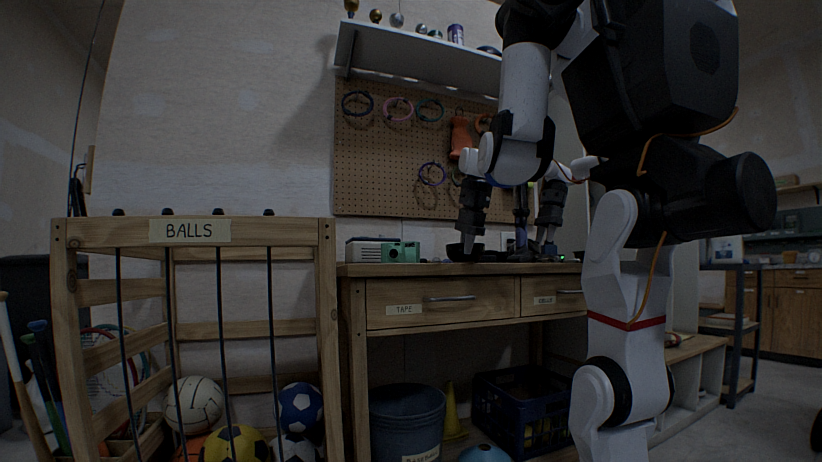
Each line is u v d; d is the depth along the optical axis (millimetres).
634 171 550
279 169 1134
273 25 1102
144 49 929
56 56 1720
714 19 337
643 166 442
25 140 1583
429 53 1128
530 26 446
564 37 469
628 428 550
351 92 1164
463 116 1386
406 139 1289
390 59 1161
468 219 816
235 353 1084
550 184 1003
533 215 1530
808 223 2000
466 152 742
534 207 1533
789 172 2124
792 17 1573
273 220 607
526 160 534
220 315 585
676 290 1788
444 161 1353
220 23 1027
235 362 1084
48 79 1697
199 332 1021
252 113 1091
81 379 488
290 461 889
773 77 2092
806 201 2007
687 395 1419
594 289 568
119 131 919
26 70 1446
